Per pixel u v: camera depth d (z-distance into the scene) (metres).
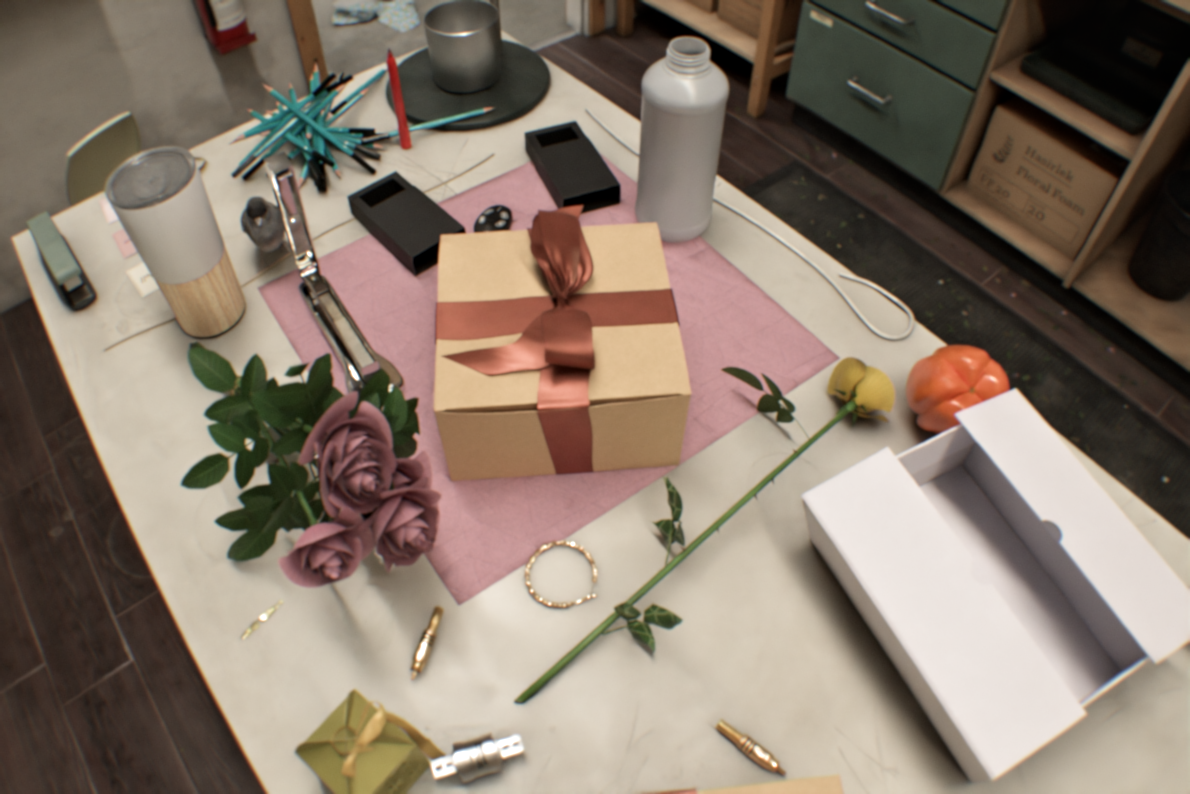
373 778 0.511
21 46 1.701
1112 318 1.948
